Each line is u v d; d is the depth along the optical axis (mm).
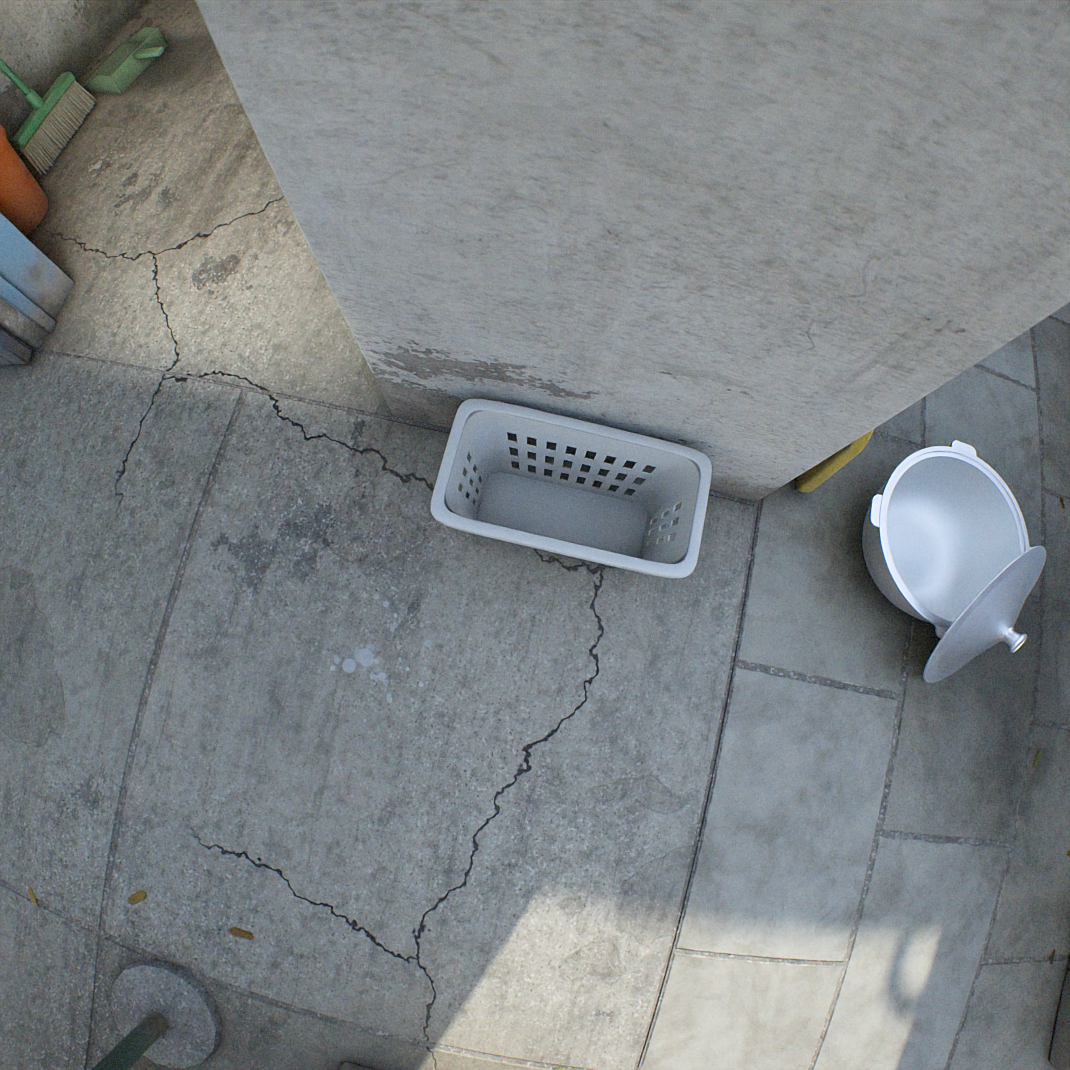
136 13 1357
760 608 1070
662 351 674
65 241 1161
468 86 370
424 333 761
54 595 999
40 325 1068
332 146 449
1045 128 265
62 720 953
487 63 347
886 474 1141
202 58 1305
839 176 370
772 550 1094
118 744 954
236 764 963
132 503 1045
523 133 406
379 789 970
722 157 386
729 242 472
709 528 1096
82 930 872
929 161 328
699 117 356
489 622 1039
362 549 1052
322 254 618
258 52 351
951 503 1084
